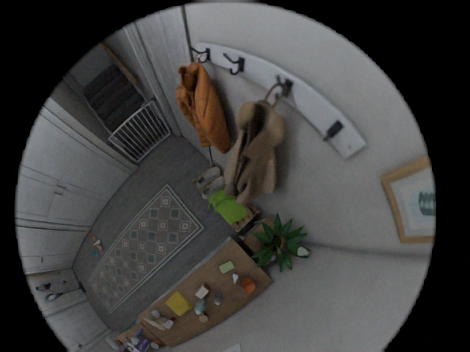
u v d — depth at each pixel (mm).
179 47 356
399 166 122
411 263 115
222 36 185
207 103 420
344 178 332
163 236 1728
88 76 675
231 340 581
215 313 858
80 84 666
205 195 1279
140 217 1756
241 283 887
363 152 214
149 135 1716
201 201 1783
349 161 276
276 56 184
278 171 647
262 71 246
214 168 1344
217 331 754
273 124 309
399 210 164
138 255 1695
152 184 1813
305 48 111
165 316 849
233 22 114
